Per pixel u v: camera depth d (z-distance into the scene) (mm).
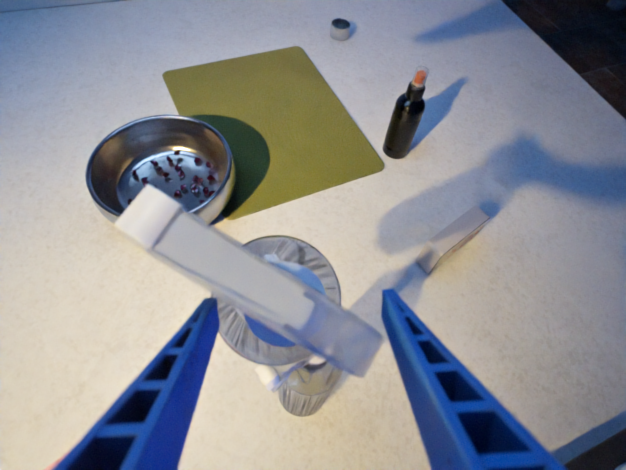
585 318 605
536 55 963
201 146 653
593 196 740
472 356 554
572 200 728
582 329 595
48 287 538
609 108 885
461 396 93
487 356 556
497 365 551
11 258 553
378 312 572
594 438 515
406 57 900
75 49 790
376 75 854
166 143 655
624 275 654
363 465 470
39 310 521
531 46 981
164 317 534
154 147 652
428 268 601
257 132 723
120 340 513
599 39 2682
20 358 489
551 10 2815
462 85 869
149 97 744
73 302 531
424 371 93
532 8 2799
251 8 931
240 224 623
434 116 806
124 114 715
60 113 700
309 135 734
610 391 550
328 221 644
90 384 482
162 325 529
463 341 564
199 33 861
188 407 99
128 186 621
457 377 94
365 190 686
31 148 654
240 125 728
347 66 859
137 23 855
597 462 466
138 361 502
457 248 612
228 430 473
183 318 536
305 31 908
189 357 102
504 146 783
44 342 501
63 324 515
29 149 652
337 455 472
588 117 860
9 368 481
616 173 779
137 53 805
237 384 501
